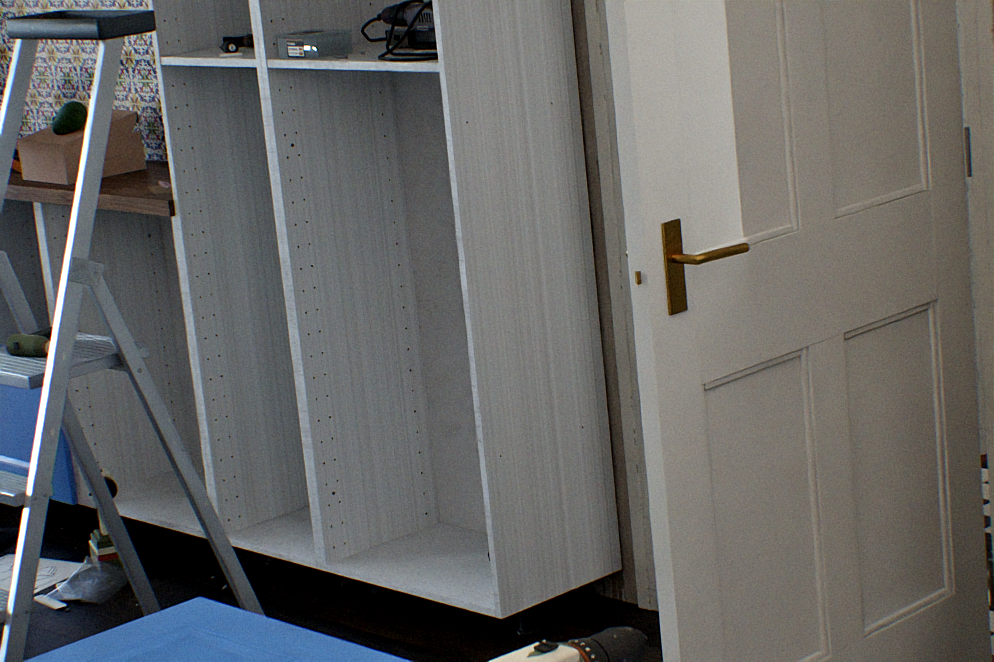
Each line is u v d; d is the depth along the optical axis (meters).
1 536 6.101
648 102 3.669
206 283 5.554
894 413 4.212
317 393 5.300
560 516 5.038
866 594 4.204
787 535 4.031
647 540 5.105
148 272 6.163
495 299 4.847
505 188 4.837
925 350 4.260
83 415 6.067
